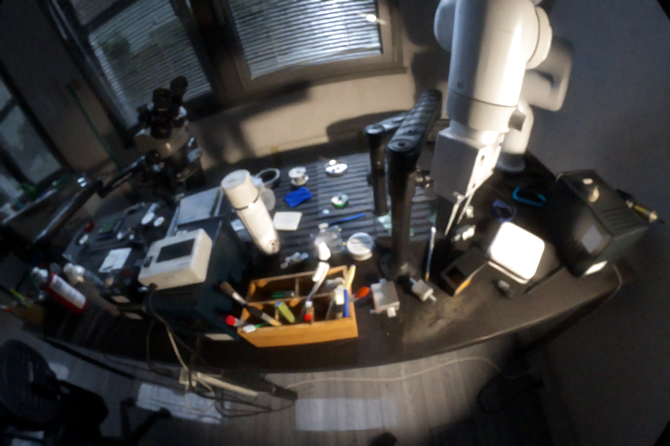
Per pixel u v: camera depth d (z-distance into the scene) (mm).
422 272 493
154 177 629
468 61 171
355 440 781
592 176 380
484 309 405
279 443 804
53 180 1310
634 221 276
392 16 906
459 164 230
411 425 783
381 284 462
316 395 948
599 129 430
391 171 334
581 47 393
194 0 774
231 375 534
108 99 1003
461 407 783
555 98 426
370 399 899
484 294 426
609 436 330
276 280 481
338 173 778
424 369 943
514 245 443
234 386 623
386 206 552
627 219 284
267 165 1434
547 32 143
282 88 1134
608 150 416
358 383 960
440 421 766
